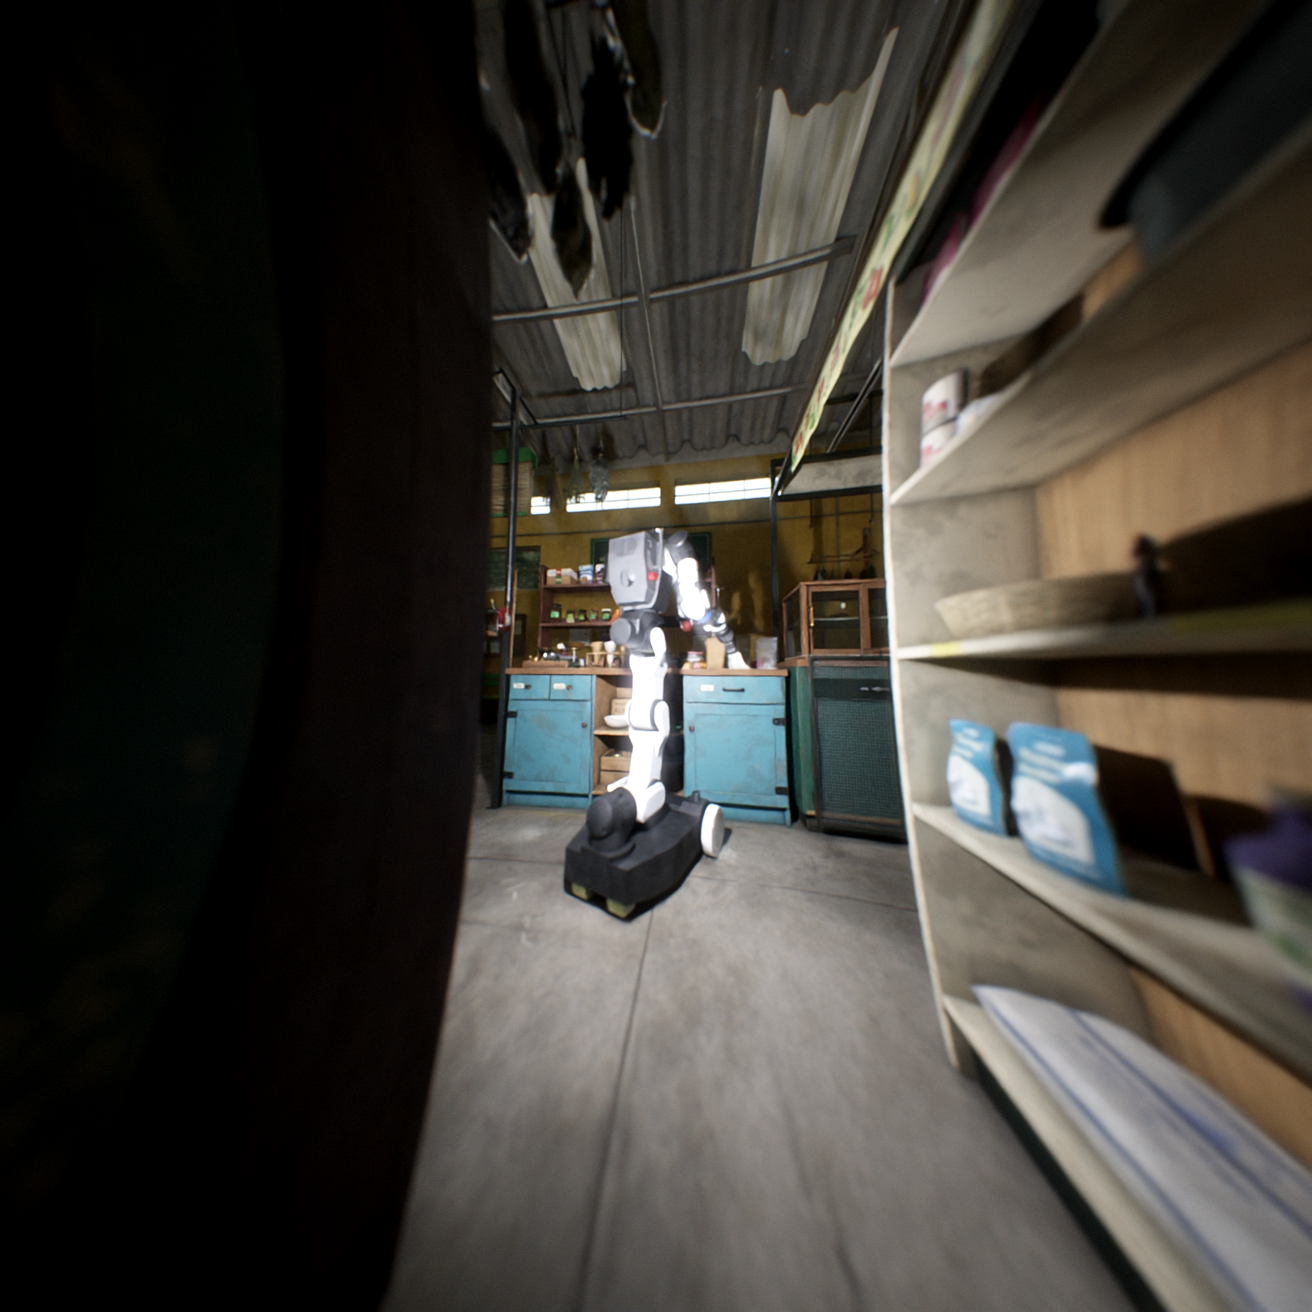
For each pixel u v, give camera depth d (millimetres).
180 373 289
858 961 970
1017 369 881
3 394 247
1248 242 454
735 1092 692
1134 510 696
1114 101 619
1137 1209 574
